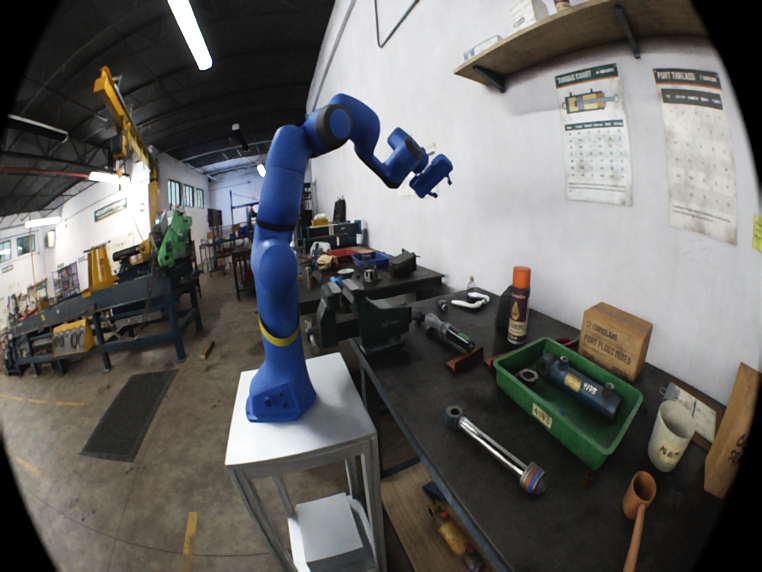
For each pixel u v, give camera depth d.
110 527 0.519
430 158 1.614
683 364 0.305
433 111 1.482
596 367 0.436
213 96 5.032
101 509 0.570
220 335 3.333
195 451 1.396
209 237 8.825
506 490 0.312
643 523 0.124
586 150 0.619
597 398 0.367
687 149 0.221
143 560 0.506
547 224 0.867
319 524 0.850
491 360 0.621
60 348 1.480
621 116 0.439
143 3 1.203
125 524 0.620
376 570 0.740
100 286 2.163
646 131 0.362
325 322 0.735
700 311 0.247
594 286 0.682
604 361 0.484
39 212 2.955
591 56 0.464
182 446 1.403
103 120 2.621
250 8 2.618
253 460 0.481
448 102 1.322
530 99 0.801
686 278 0.303
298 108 7.606
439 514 0.857
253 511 0.504
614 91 0.431
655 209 0.398
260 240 0.603
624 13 0.210
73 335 1.671
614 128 0.481
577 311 0.767
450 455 0.407
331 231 2.910
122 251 2.362
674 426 0.189
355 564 0.759
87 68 1.231
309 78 5.663
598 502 0.214
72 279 4.632
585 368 0.469
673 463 0.142
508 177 1.030
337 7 2.930
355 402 0.682
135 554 0.502
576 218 0.726
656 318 0.427
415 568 0.703
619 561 0.109
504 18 0.763
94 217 5.169
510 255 1.099
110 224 5.635
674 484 0.121
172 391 2.011
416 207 1.900
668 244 0.365
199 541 0.799
